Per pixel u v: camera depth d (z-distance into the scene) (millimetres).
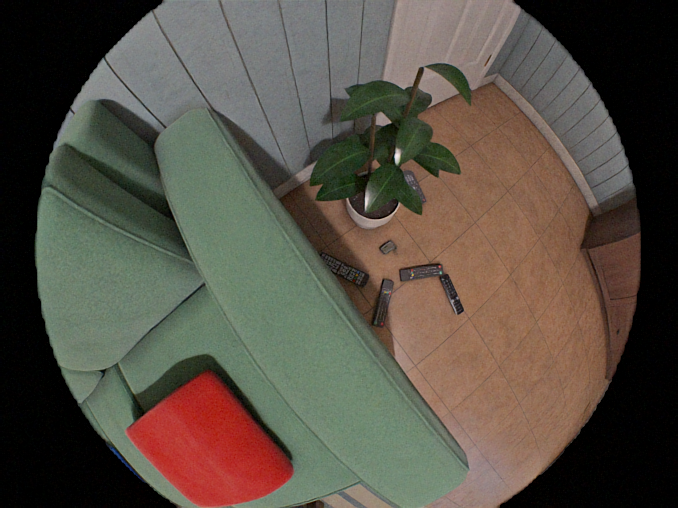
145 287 263
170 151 291
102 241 173
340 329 250
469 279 841
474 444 699
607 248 630
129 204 217
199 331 403
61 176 96
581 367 726
